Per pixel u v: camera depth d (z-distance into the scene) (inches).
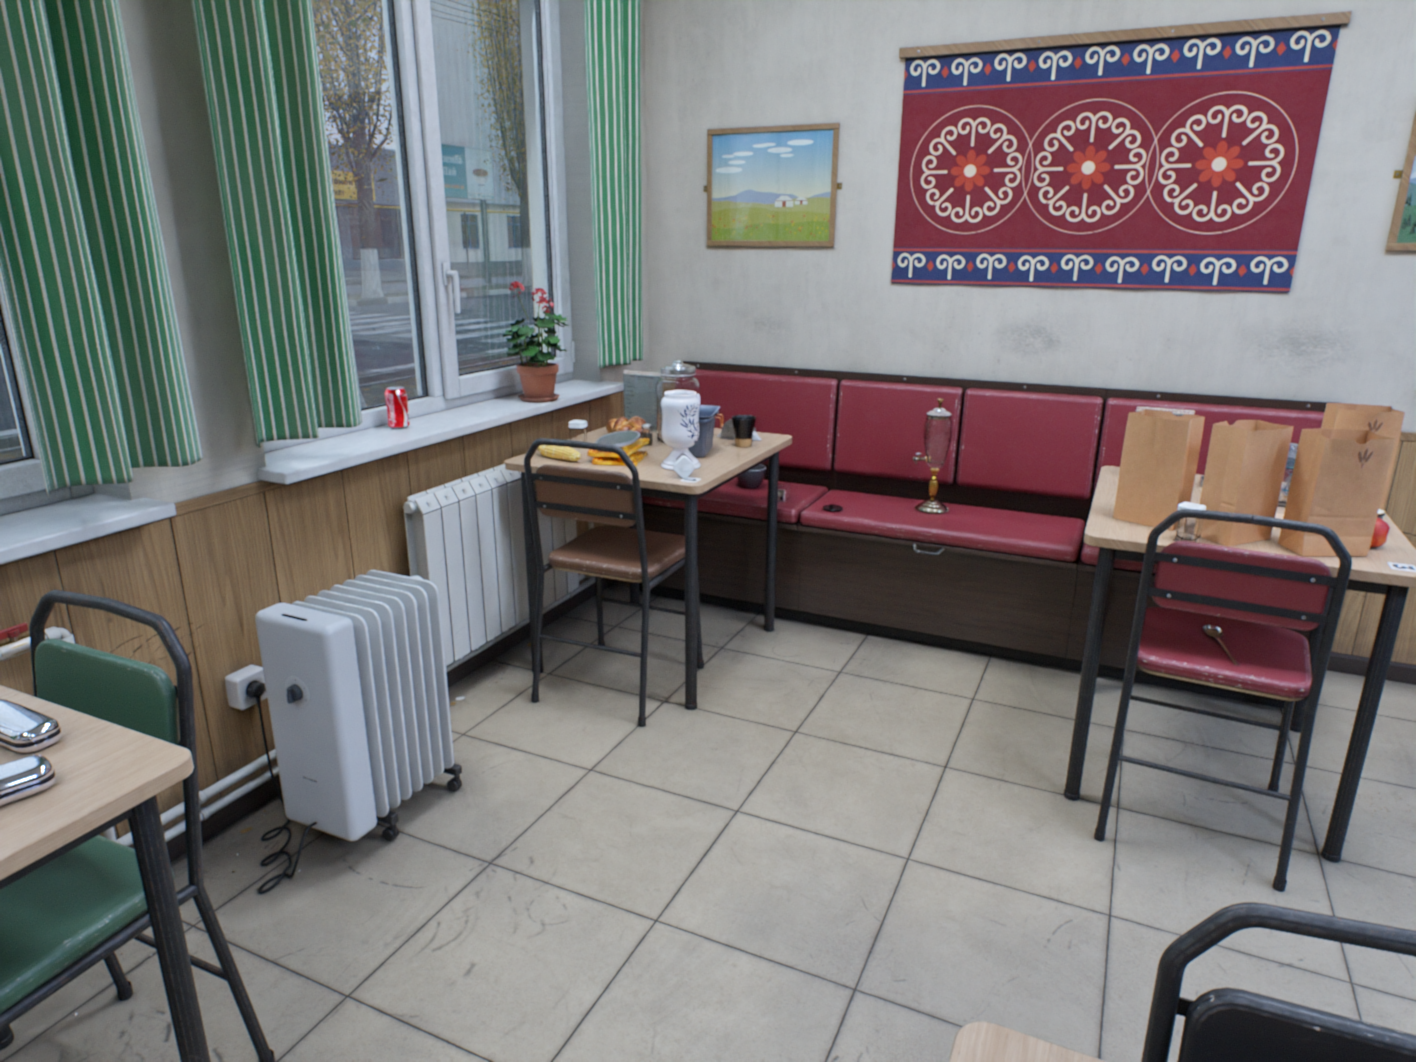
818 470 149.42
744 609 145.80
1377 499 79.84
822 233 139.50
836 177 136.11
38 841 42.67
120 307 72.86
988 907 81.19
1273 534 87.62
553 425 134.51
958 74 125.66
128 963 74.60
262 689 90.41
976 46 123.33
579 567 111.91
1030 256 128.01
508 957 75.36
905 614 132.45
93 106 68.23
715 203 145.43
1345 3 106.62
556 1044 67.24
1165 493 88.24
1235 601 79.86
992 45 122.49
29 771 45.72
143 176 70.48
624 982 72.87
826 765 103.01
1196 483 105.91
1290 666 84.72
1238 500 82.86
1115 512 92.21
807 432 145.82
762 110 138.57
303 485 94.97
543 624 138.95
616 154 130.30
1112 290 125.04
